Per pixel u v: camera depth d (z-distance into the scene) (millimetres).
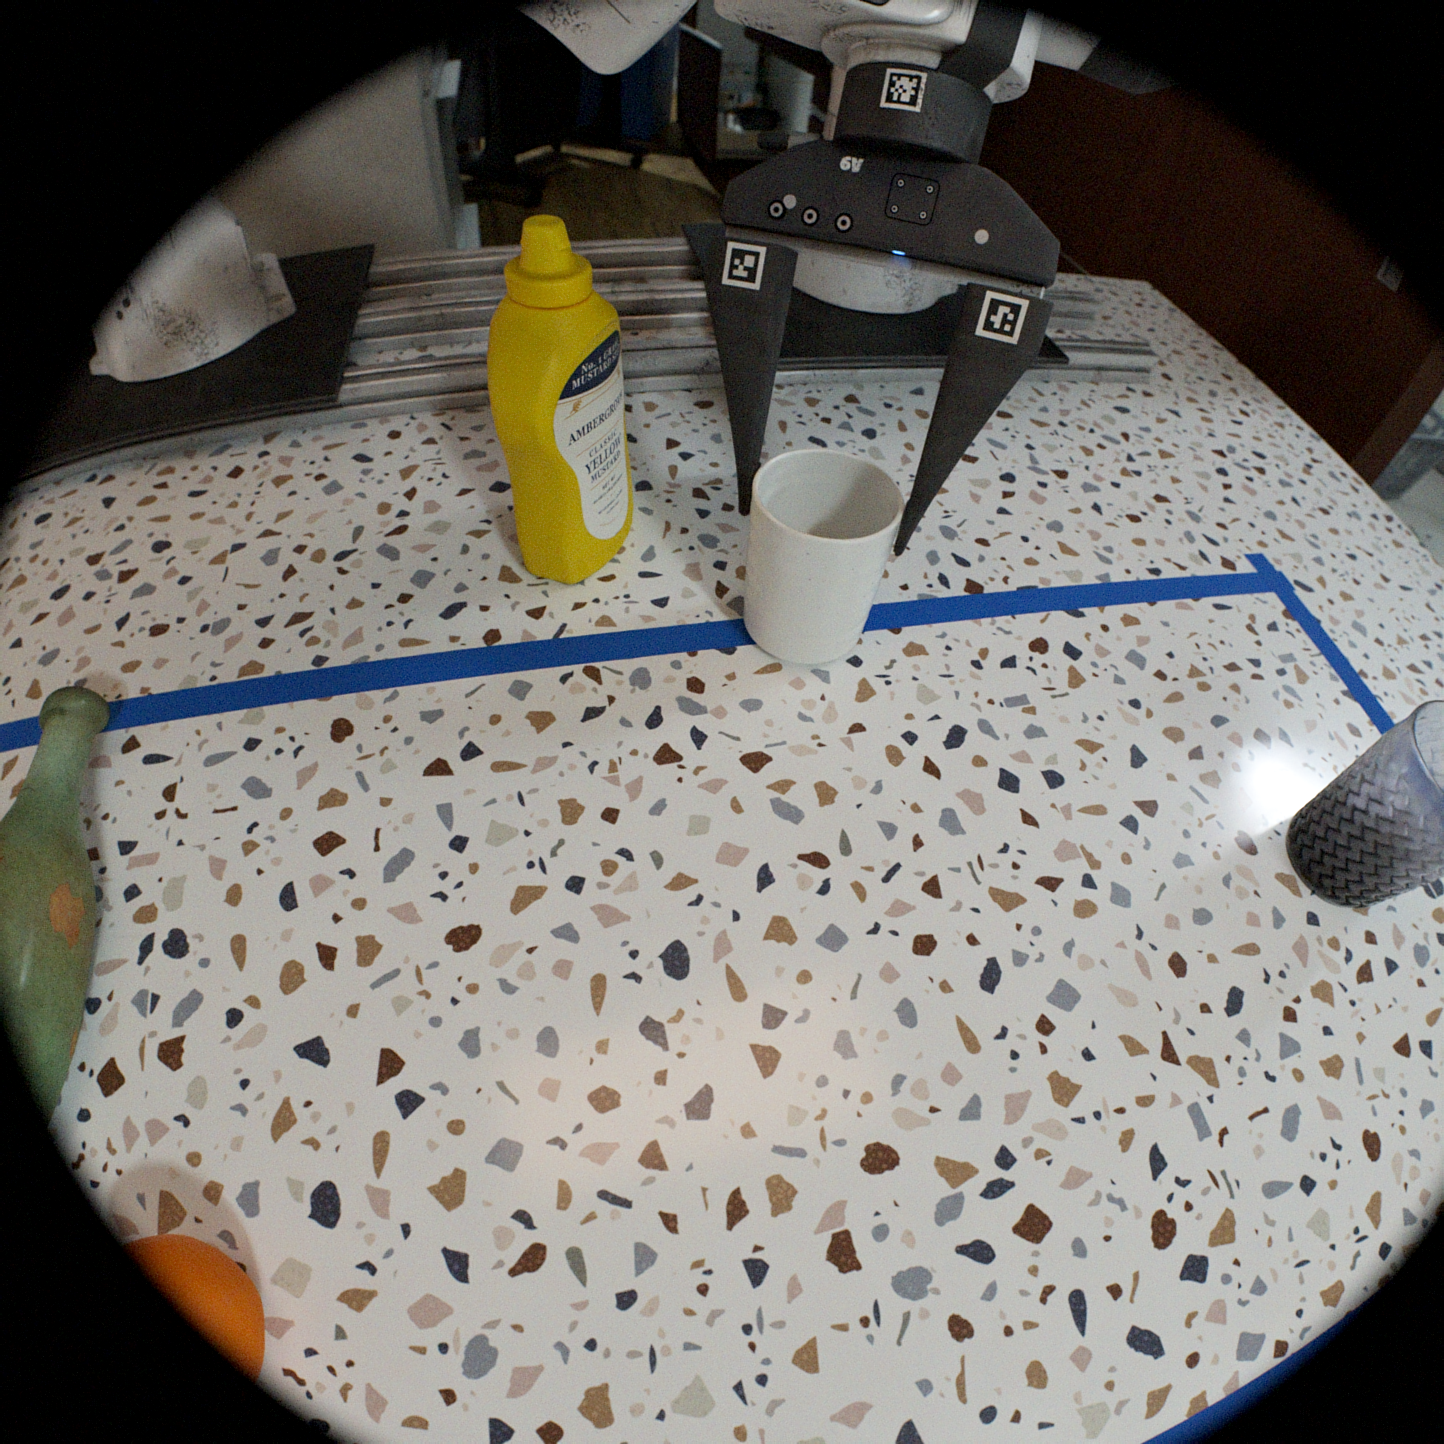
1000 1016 313
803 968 317
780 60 2761
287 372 469
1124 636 453
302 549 423
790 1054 296
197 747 342
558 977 303
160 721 348
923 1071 298
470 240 1443
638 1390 226
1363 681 460
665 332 603
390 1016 286
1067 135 1069
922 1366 238
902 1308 249
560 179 2742
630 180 2783
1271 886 363
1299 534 548
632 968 309
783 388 569
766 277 297
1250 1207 276
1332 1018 326
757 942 321
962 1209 269
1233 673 447
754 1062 293
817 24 223
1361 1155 289
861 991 314
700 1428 221
